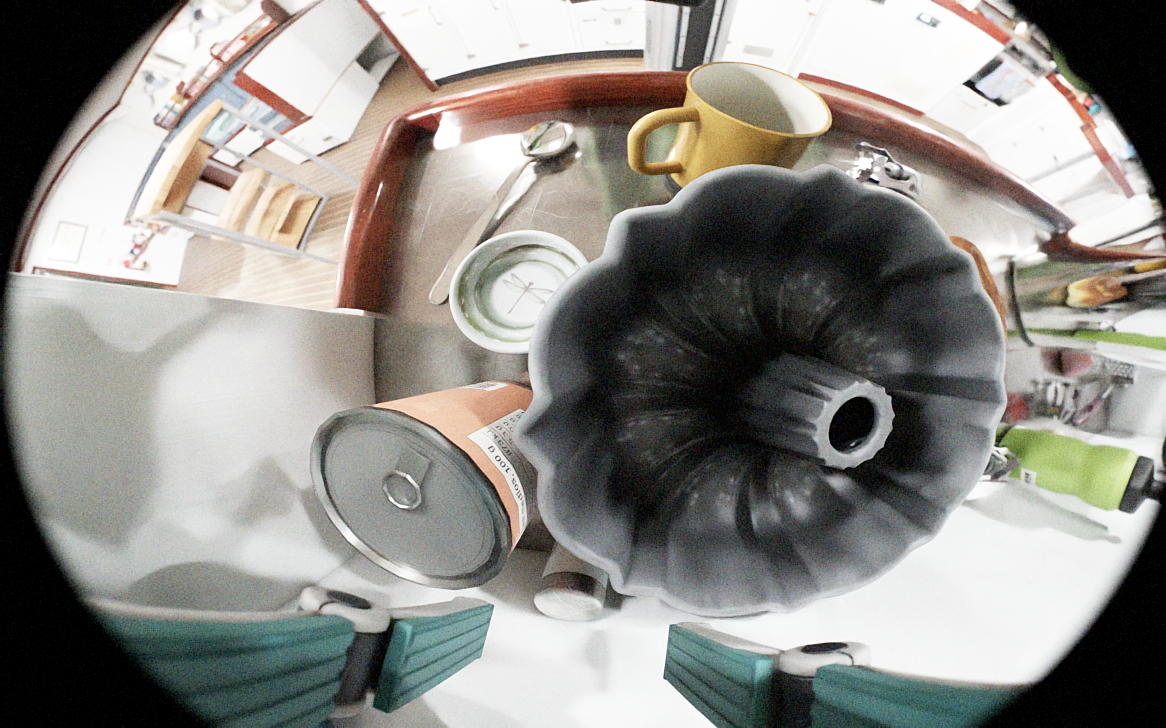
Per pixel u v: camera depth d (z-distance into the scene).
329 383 0.170
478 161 0.207
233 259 1.401
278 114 0.808
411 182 0.214
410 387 0.214
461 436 0.097
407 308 0.213
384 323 0.216
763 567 0.127
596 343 0.164
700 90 0.118
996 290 0.115
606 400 0.183
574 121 0.198
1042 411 0.139
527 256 0.192
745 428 0.143
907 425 0.142
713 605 0.102
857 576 0.096
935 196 0.161
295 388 0.141
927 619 0.060
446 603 0.054
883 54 0.518
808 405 0.100
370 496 0.094
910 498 0.111
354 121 1.224
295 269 1.282
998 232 0.148
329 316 0.169
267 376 0.120
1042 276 0.104
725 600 0.105
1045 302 0.106
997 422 0.079
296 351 0.142
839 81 0.861
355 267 0.187
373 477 0.094
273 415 0.122
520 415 0.148
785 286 0.171
